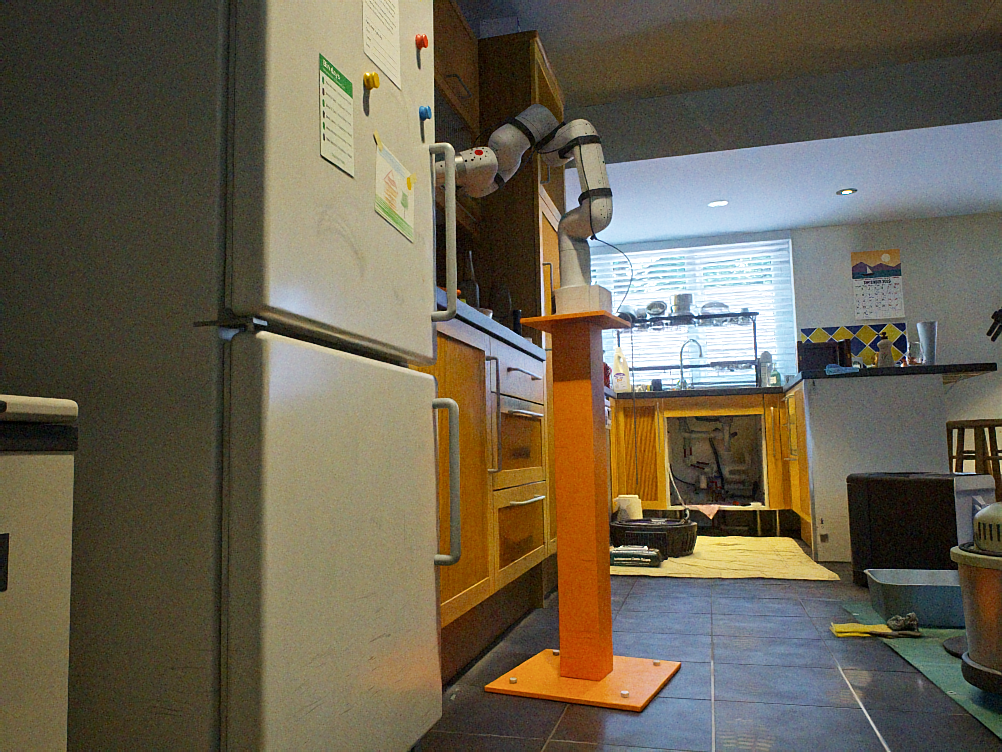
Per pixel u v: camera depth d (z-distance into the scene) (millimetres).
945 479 2702
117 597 894
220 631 873
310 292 983
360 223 1137
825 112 3743
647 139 3967
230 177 916
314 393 981
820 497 3671
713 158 3959
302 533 937
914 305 5040
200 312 897
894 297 5069
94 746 886
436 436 1414
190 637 864
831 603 2685
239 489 866
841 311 5157
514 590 2509
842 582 3090
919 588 2319
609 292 1941
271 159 907
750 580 3186
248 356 877
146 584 885
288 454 914
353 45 1140
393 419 1224
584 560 1831
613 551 3617
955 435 4910
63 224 963
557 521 1869
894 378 3629
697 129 3903
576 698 1676
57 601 663
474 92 2833
